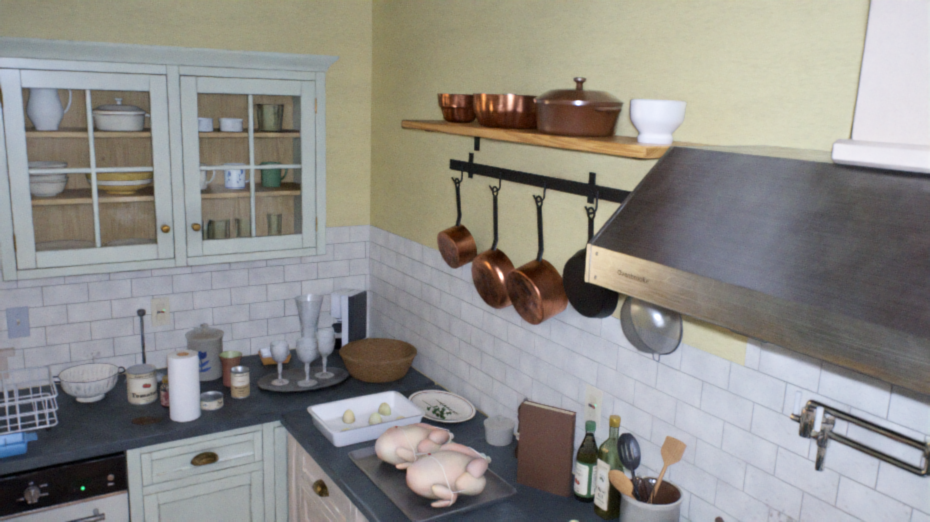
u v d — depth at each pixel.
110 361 3.042
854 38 1.535
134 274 3.023
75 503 2.480
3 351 2.810
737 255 1.253
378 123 3.355
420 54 2.996
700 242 1.323
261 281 3.301
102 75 2.536
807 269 1.152
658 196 1.475
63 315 2.918
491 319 2.732
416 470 2.163
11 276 2.516
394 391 2.841
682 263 1.313
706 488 1.959
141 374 2.769
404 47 3.100
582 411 2.349
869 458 1.583
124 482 2.548
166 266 2.767
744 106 1.766
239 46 3.057
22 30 2.666
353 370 3.069
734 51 1.776
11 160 2.450
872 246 1.114
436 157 2.960
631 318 2.047
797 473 1.730
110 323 3.013
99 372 2.912
